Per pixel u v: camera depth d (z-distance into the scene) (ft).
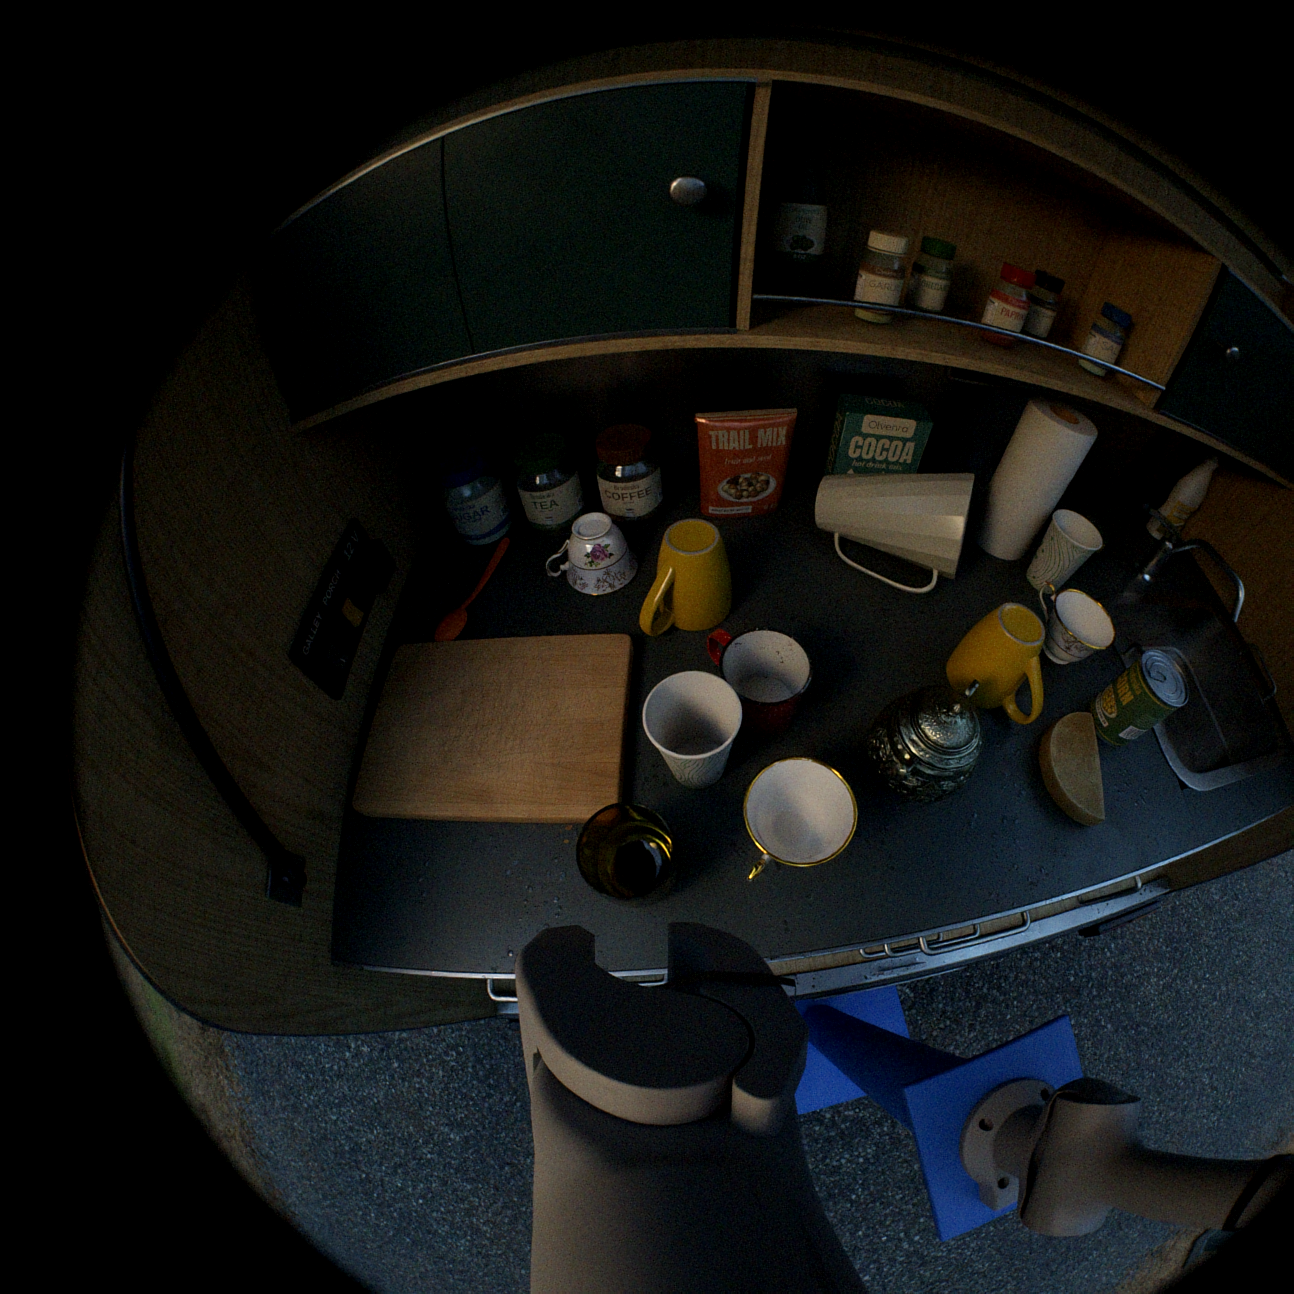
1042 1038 1.123
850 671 1.809
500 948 1.251
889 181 1.098
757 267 1.434
